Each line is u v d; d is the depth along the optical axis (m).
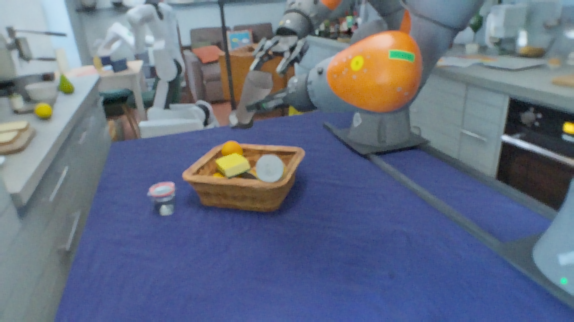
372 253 0.900
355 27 3.570
